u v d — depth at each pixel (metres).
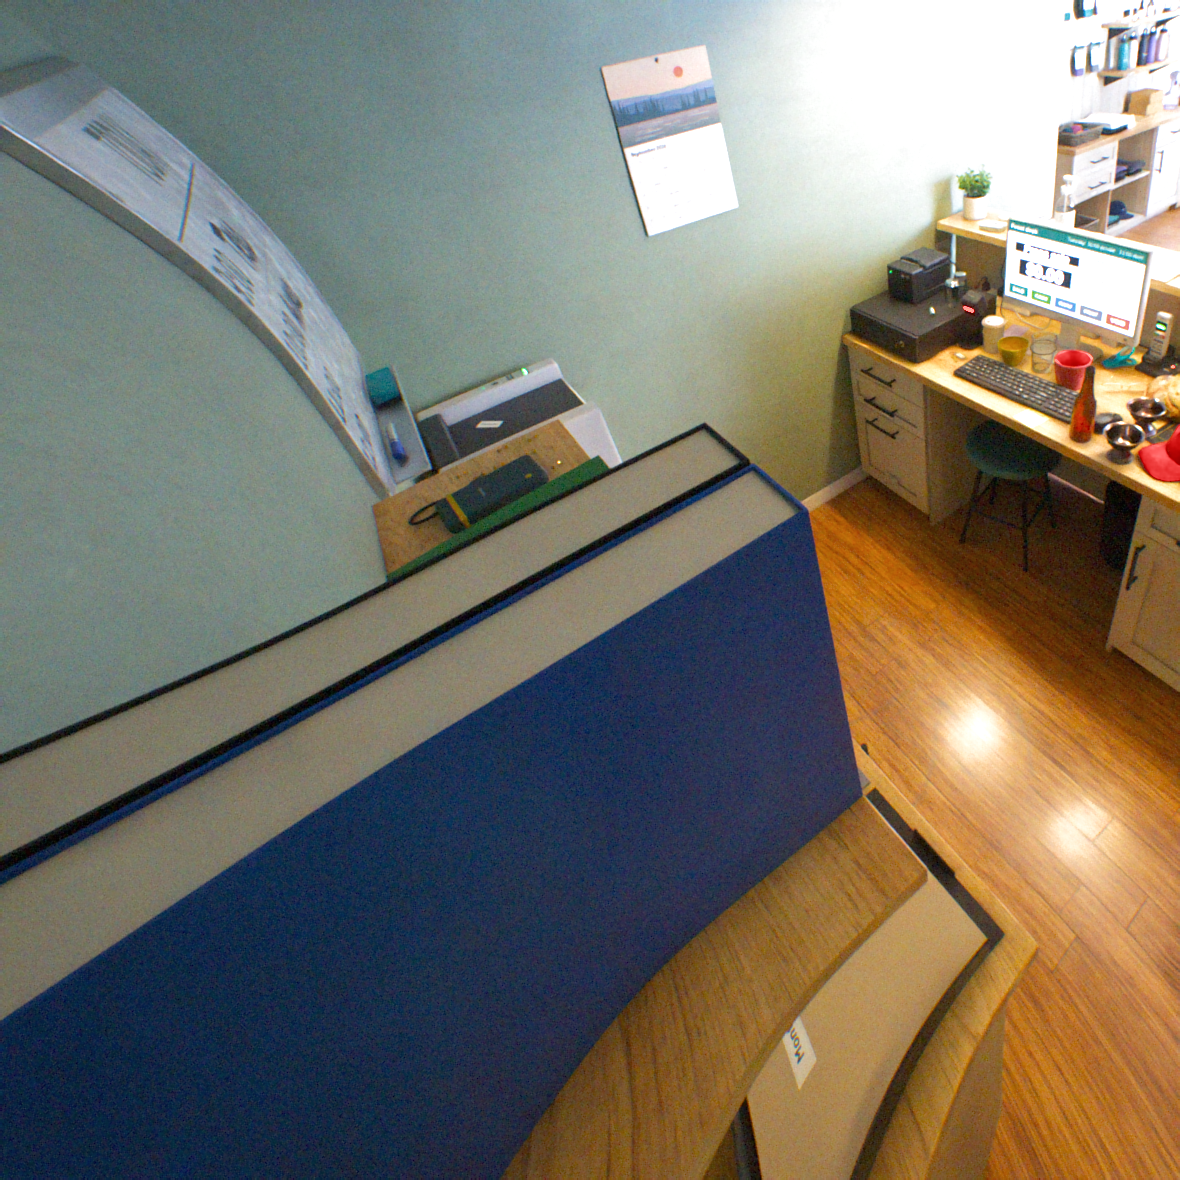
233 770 0.231
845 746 0.424
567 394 1.659
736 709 0.330
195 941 0.210
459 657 0.256
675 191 1.811
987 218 2.447
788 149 1.982
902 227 2.412
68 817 0.234
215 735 0.244
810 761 0.403
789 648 0.337
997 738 1.894
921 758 1.873
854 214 2.246
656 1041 0.378
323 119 1.294
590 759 0.279
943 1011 0.725
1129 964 1.441
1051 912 1.520
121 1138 0.230
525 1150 0.370
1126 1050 1.365
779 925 0.411
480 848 0.260
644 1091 0.368
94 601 0.326
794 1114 0.702
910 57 2.112
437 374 1.629
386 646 0.264
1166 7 4.242
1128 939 1.470
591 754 0.278
